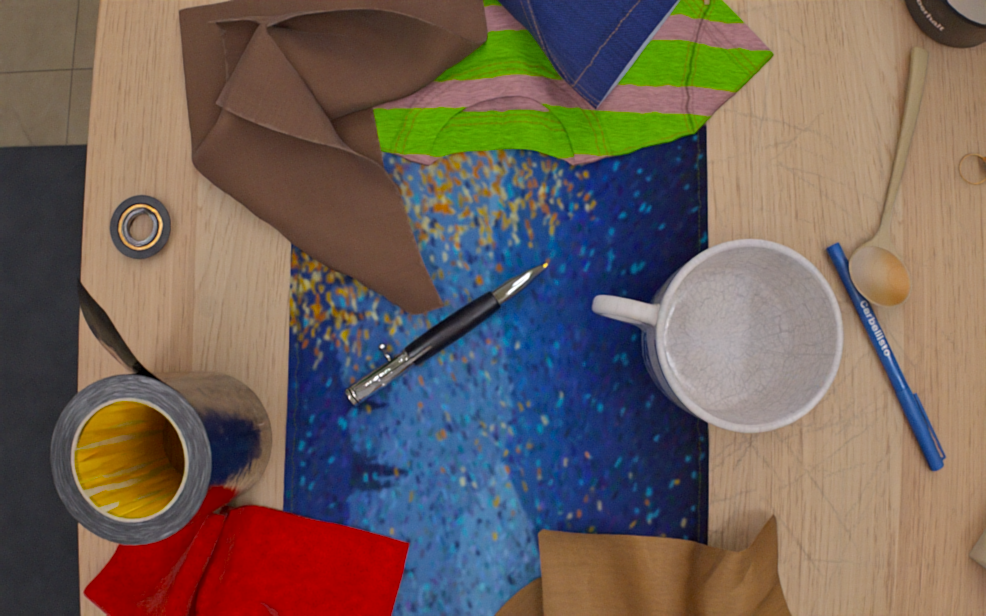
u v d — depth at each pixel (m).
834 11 0.605
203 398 0.484
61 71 1.514
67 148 1.506
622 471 0.595
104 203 0.602
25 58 1.515
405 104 0.600
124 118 0.604
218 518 0.565
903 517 0.595
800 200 0.601
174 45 0.605
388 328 0.598
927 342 0.598
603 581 0.557
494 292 0.586
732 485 0.595
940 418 0.597
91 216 0.601
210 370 0.598
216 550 0.577
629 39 0.597
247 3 0.601
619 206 0.600
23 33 1.516
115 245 0.592
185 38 0.595
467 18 0.595
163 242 0.592
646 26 0.596
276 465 0.596
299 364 0.597
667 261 0.599
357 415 0.596
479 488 0.595
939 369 0.598
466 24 0.595
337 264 0.590
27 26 1.517
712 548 0.566
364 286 0.599
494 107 0.599
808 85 0.604
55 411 1.492
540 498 0.594
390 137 0.599
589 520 0.594
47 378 1.493
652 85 0.600
